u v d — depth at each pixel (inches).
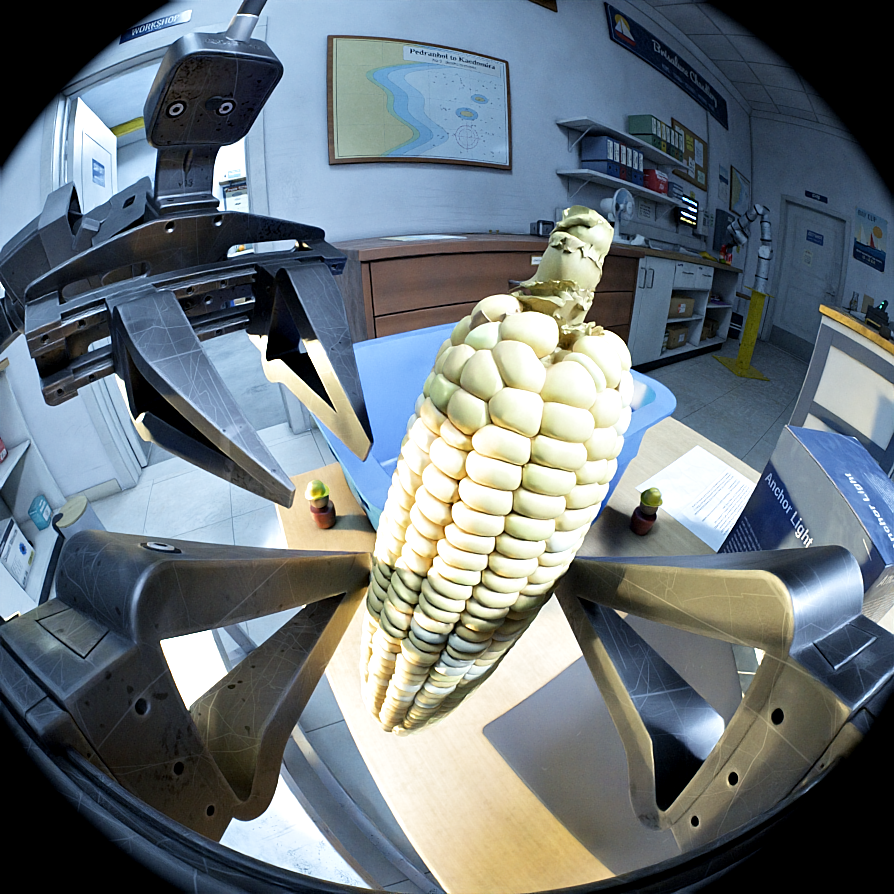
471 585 2.66
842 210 66.39
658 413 9.88
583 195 73.77
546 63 49.69
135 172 101.24
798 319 118.44
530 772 6.67
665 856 3.45
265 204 46.89
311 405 5.27
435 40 39.98
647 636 9.67
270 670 2.26
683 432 19.69
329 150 46.32
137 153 95.73
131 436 57.90
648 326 82.18
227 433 3.40
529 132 59.32
